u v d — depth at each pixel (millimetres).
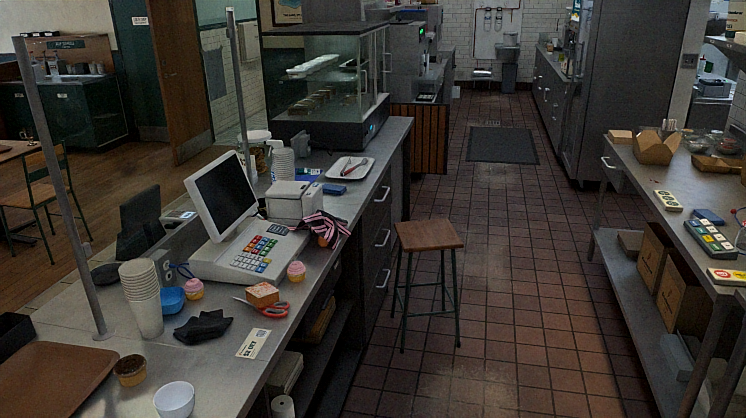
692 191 2206
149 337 1328
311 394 1785
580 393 2293
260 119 7378
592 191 4539
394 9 5178
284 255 1655
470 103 8039
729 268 1598
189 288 1482
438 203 4370
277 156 2038
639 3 3775
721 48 2657
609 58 3989
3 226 3816
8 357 1255
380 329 2780
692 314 2173
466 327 2776
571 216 4061
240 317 1415
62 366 1227
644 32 3850
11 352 1264
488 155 5530
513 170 5099
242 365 1231
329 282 1752
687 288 2130
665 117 4070
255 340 1319
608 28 3900
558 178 4862
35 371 1210
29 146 3708
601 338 2649
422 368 2485
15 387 1158
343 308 2267
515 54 8729
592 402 2239
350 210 2079
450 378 2415
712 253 1651
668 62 3896
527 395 2295
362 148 2798
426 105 4448
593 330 2714
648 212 4094
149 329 1315
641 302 2522
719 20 3816
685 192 2197
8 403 1110
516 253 3525
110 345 1307
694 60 3827
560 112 5065
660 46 3863
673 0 3710
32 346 1278
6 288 3237
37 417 1073
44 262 3555
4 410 1090
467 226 3941
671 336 2177
